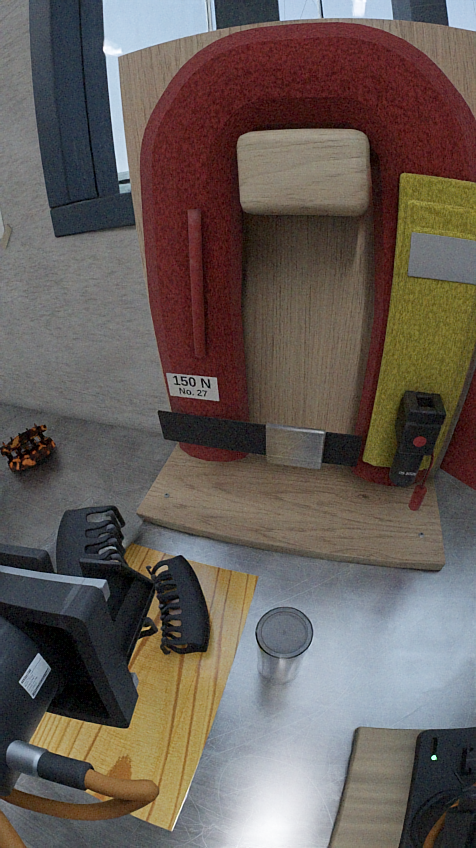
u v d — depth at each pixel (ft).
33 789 0.472
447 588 1.035
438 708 0.675
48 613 0.296
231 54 0.625
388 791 0.469
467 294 0.763
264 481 1.538
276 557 1.264
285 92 0.659
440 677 0.762
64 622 0.296
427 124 0.599
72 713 0.320
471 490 1.409
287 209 0.799
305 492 1.464
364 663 0.865
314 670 0.871
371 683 0.802
